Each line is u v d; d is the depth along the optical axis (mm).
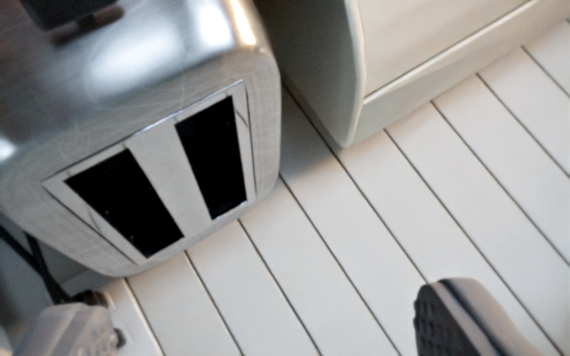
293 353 489
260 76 258
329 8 331
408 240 523
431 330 102
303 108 575
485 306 94
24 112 205
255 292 509
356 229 528
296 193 542
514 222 527
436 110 571
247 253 522
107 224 302
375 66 362
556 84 580
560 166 547
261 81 263
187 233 394
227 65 234
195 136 432
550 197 535
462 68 458
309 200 539
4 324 505
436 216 530
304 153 557
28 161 213
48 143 210
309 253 520
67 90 208
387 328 495
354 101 380
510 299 502
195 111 250
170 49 217
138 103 221
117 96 213
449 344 93
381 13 331
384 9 330
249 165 348
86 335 93
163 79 218
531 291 504
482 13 389
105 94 211
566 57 588
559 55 589
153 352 488
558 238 520
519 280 508
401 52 367
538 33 499
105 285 509
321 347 490
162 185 298
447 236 523
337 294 506
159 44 216
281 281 512
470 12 377
